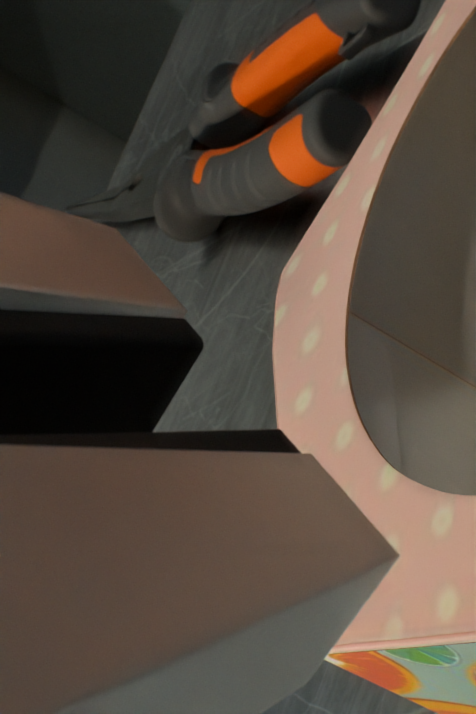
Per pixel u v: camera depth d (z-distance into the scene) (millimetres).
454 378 189
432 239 184
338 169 449
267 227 509
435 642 129
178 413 502
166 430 503
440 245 185
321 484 67
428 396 183
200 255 546
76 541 53
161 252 580
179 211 535
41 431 69
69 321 68
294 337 167
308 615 61
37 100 2604
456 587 128
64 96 2589
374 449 145
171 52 681
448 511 132
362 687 350
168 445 64
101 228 76
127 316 71
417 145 181
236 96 526
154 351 71
